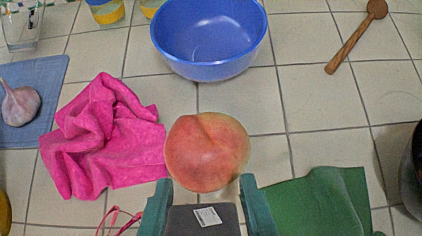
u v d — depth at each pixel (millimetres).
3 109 417
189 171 322
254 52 404
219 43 481
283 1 531
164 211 227
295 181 368
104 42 516
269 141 400
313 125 405
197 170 319
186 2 467
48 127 436
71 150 366
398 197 344
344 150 383
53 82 479
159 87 457
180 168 326
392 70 439
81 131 404
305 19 505
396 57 451
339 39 478
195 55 473
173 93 450
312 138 396
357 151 381
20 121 419
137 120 401
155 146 384
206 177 321
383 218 333
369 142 385
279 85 442
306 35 486
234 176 335
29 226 364
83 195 371
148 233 200
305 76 446
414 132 298
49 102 459
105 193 382
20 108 413
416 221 324
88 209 372
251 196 239
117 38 518
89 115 379
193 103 438
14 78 494
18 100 414
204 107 434
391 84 427
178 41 475
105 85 429
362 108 411
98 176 371
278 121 413
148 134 396
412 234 317
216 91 445
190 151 320
